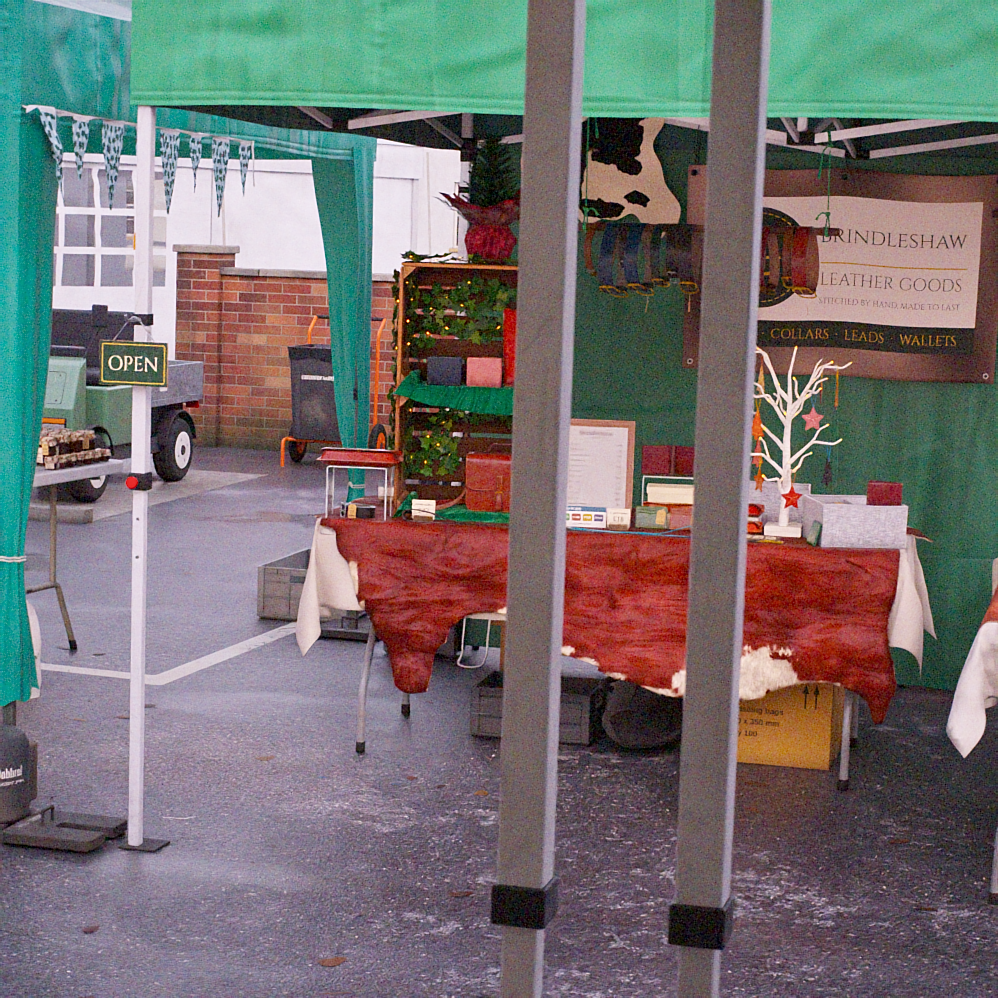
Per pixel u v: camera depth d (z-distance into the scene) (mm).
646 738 7335
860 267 8344
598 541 7018
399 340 7246
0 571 6398
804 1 5392
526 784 2020
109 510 12992
